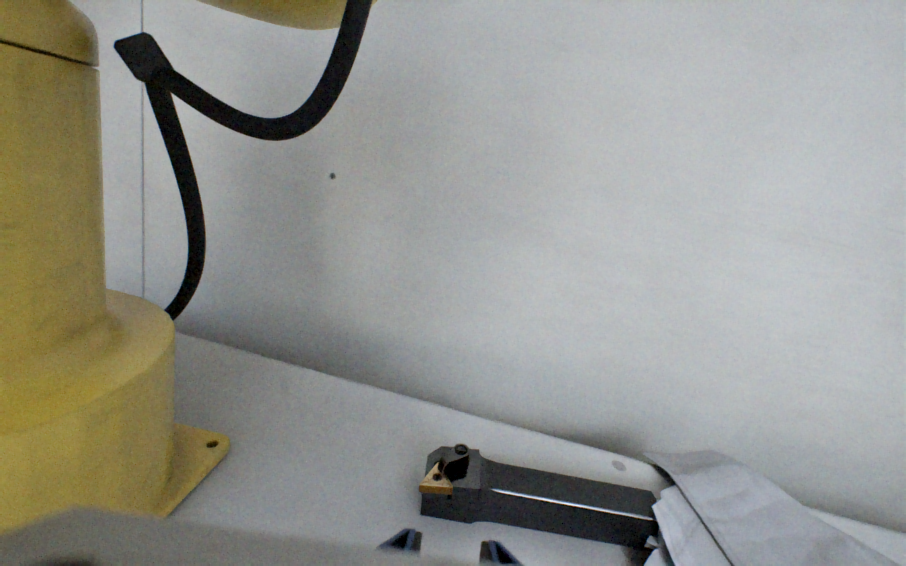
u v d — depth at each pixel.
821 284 0.320
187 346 0.288
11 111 0.103
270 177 0.376
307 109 0.126
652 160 0.320
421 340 0.388
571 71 0.315
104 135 0.394
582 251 0.344
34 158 0.110
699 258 0.330
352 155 0.358
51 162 0.114
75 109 0.119
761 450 0.357
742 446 0.359
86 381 0.128
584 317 0.357
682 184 0.320
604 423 0.376
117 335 0.152
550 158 0.332
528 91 0.324
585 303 0.354
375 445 0.230
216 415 0.228
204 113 0.132
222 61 0.359
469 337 0.379
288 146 0.366
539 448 0.256
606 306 0.351
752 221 0.318
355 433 0.236
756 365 0.342
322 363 0.411
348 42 0.123
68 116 0.117
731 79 0.299
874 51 0.282
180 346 0.286
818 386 0.338
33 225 0.113
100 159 0.137
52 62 0.110
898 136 0.290
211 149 0.379
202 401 0.237
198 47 0.359
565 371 0.371
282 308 0.405
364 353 0.401
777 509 0.230
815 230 0.312
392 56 0.334
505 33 0.317
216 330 0.423
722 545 0.202
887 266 0.310
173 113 0.148
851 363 0.329
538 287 0.358
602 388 0.369
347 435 0.233
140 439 0.142
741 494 0.238
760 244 0.321
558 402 0.379
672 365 0.354
